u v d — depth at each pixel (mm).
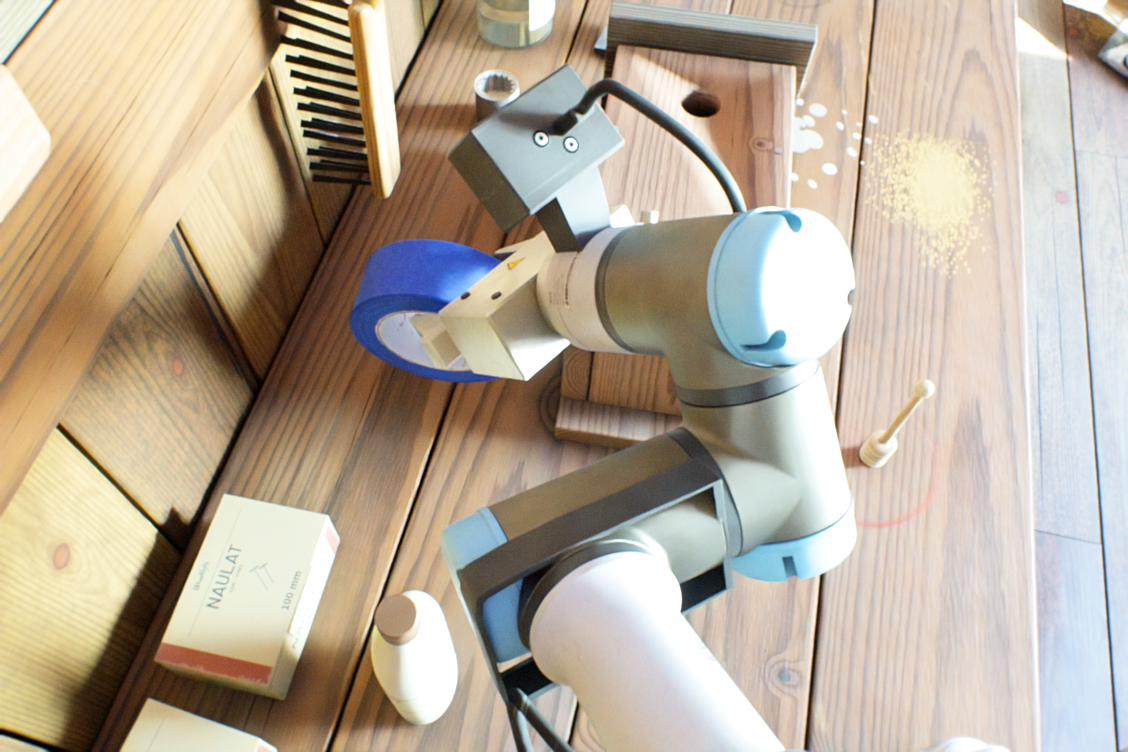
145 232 496
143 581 621
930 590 648
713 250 353
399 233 812
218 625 585
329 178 707
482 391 729
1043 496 1660
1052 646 1521
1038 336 1840
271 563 607
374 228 814
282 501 679
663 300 374
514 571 340
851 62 933
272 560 608
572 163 411
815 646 632
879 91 910
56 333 441
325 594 643
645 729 285
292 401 723
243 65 560
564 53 935
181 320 595
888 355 750
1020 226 822
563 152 410
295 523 622
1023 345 756
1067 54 2280
